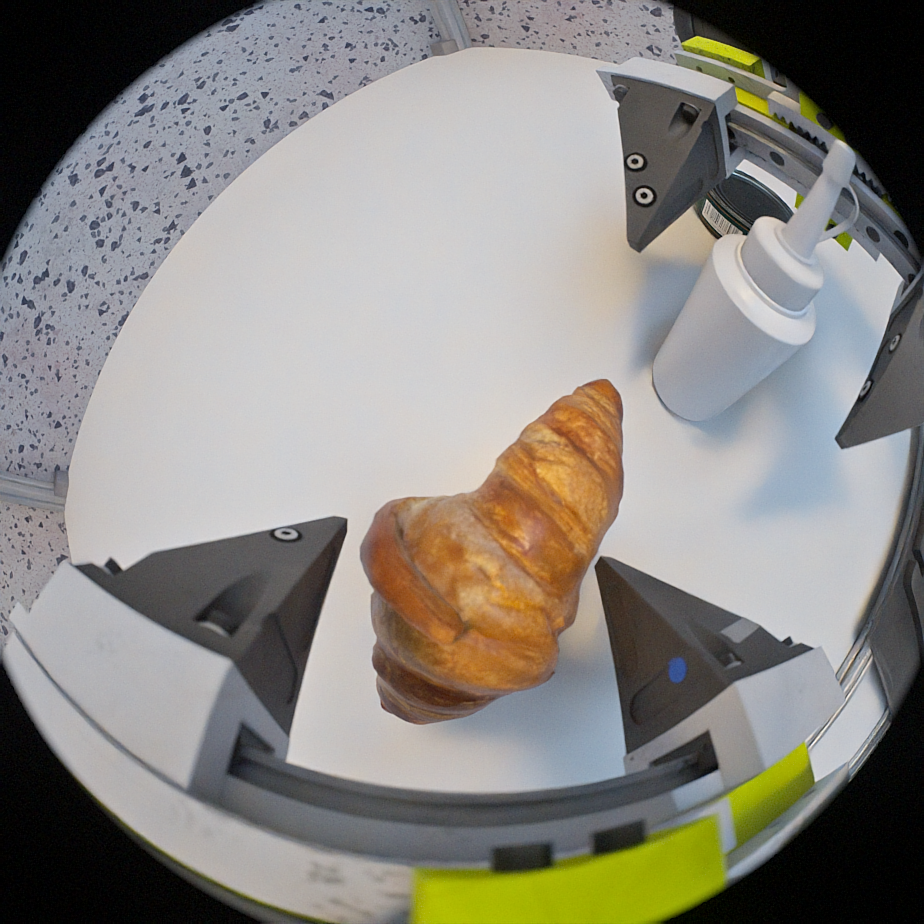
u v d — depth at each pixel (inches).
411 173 8.92
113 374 12.67
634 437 6.14
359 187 9.38
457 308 7.45
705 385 4.38
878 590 3.51
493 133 8.64
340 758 6.24
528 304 7.08
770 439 5.36
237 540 2.57
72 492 13.16
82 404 13.46
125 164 6.13
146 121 4.84
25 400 8.10
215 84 6.19
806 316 2.35
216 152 10.76
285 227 9.93
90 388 13.61
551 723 5.49
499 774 5.44
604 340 6.57
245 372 8.78
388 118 10.53
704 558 5.42
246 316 9.31
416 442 7.11
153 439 9.81
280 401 8.20
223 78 6.16
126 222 9.27
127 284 12.27
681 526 5.65
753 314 2.64
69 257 6.89
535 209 7.53
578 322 6.76
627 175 2.86
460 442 6.90
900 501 3.58
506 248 7.47
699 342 3.86
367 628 6.68
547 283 7.07
